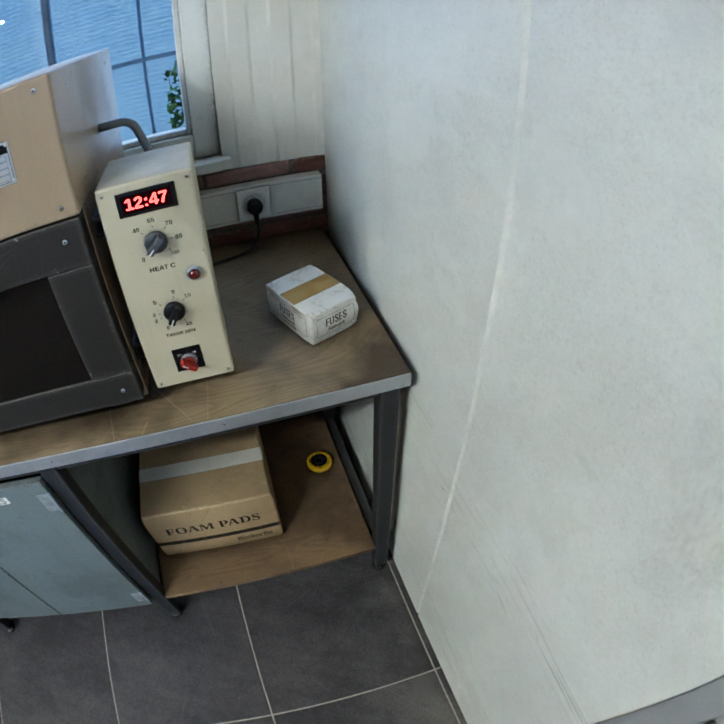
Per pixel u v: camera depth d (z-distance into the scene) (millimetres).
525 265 501
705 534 302
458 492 841
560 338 470
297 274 1009
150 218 607
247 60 967
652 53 247
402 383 895
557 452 515
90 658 1180
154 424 797
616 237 356
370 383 869
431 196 678
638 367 366
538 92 388
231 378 882
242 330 986
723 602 275
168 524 1225
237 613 1366
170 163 604
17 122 430
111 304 673
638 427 377
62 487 823
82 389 720
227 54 943
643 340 353
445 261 691
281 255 1210
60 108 464
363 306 1039
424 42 554
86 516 900
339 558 1359
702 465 304
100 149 687
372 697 1160
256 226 1273
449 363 763
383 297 1011
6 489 755
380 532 1314
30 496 788
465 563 875
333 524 1443
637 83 274
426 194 692
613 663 432
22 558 907
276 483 1558
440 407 842
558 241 435
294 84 1047
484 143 507
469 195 575
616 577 427
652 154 289
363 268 1103
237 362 914
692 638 308
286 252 1220
